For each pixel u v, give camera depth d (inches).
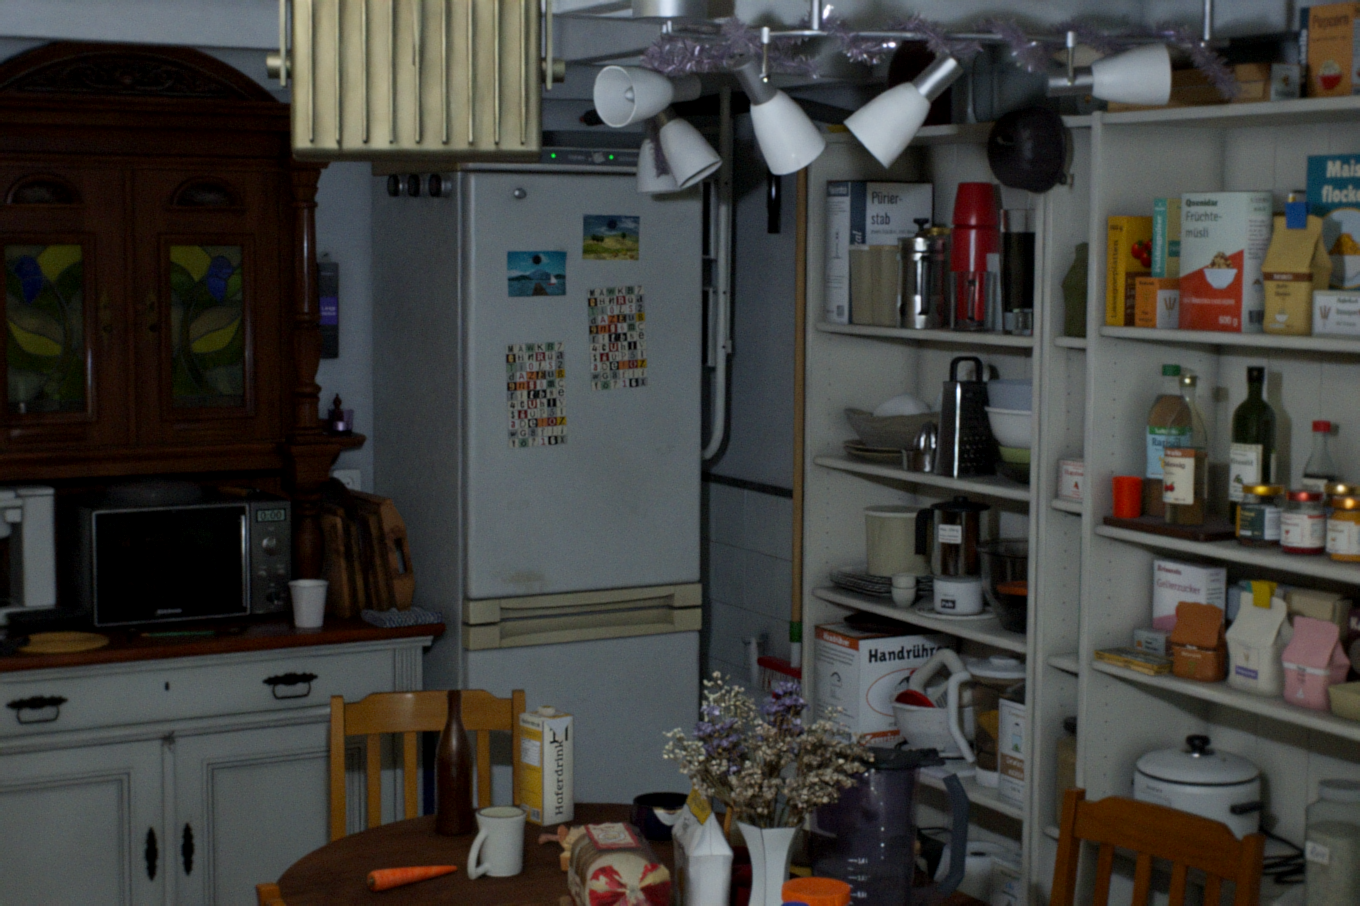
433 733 204.80
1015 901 164.13
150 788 187.66
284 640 190.83
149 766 187.45
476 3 59.07
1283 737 152.52
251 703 191.30
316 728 194.36
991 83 180.67
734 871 135.91
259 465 200.07
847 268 180.91
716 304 208.28
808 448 185.18
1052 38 125.51
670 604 206.64
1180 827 141.06
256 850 193.08
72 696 183.80
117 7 156.64
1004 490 162.29
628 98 132.46
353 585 200.19
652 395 202.92
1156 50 125.98
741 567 219.30
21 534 194.35
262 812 193.05
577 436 199.60
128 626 194.83
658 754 206.49
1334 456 147.28
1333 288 141.88
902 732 178.19
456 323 196.14
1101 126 150.02
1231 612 152.64
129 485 205.92
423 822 155.69
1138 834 143.56
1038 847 160.11
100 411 192.90
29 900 183.94
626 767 204.97
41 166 188.67
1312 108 132.78
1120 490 151.07
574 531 200.28
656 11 124.31
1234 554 140.57
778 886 126.44
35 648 182.61
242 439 199.24
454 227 195.68
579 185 197.55
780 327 211.49
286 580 199.12
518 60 59.22
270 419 200.34
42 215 189.08
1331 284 142.02
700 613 207.36
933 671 179.04
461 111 59.06
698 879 127.92
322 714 193.68
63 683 183.34
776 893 126.42
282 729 192.86
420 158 59.49
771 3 142.34
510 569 197.54
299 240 197.60
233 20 160.71
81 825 185.49
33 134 187.82
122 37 156.99
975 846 177.80
